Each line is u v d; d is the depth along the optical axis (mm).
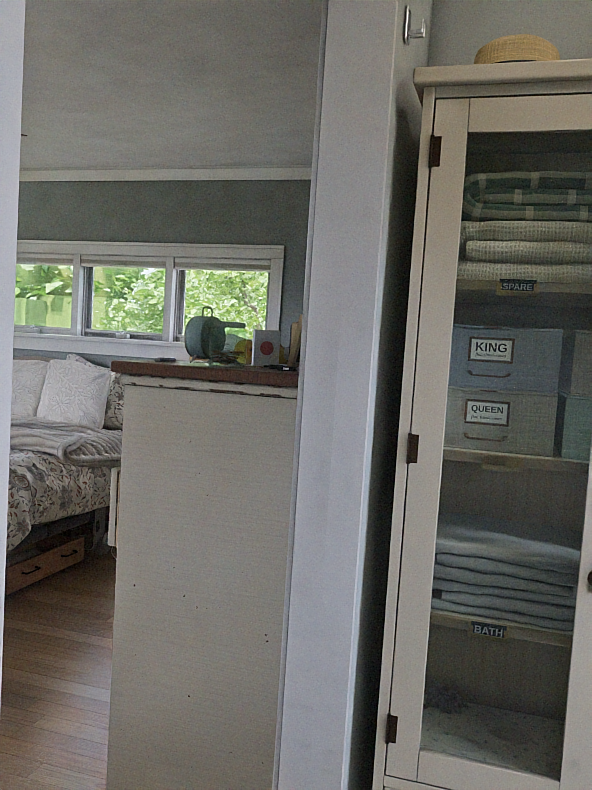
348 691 1312
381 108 1236
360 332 1266
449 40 1628
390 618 1326
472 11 1611
